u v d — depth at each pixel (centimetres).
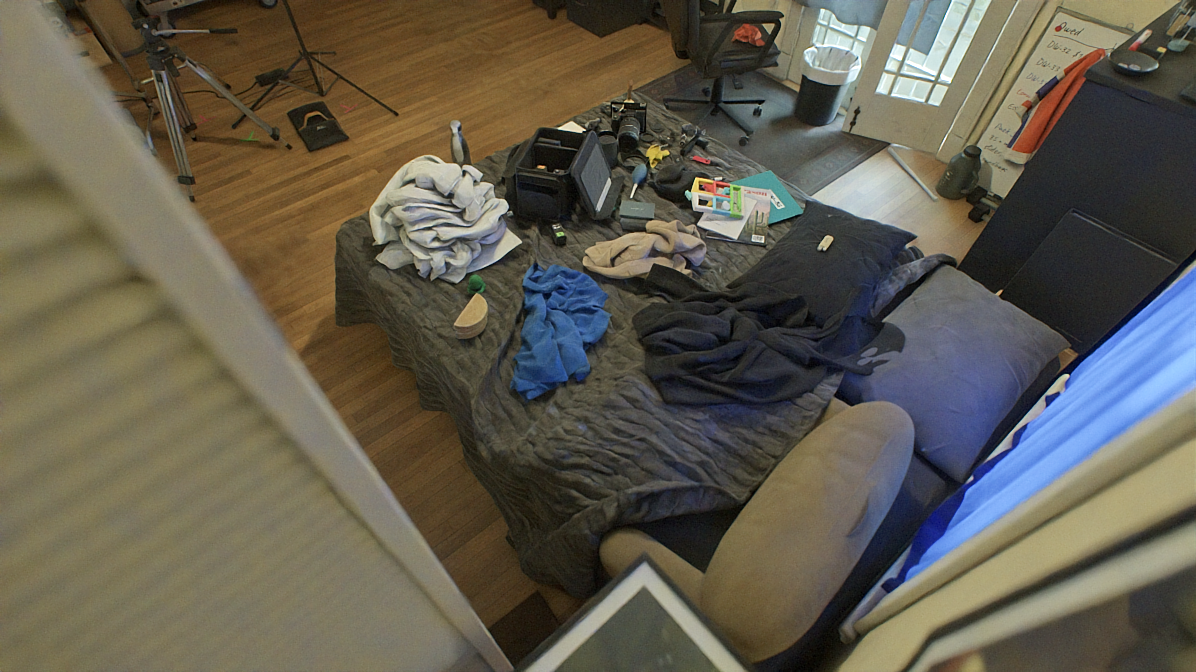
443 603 84.2
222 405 39.6
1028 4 269.9
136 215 28.1
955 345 163.9
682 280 188.8
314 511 51.8
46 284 27.8
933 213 310.3
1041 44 273.3
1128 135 160.8
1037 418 143.4
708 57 298.7
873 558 144.5
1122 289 175.5
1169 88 153.4
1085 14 257.8
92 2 388.9
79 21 407.6
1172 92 152.3
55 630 40.4
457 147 216.8
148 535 41.2
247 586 52.7
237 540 47.3
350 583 64.4
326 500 52.2
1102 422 86.9
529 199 208.3
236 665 57.8
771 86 386.6
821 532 120.3
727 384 158.2
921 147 340.4
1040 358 169.0
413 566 70.6
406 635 83.2
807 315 175.8
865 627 121.1
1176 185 158.3
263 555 51.5
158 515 41.3
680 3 283.8
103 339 31.8
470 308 184.3
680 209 222.0
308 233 305.0
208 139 356.5
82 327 30.0
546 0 445.4
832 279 176.7
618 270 194.3
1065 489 68.2
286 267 290.2
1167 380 76.8
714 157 241.4
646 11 431.6
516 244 203.9
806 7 355.3
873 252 184.5
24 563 36.5
